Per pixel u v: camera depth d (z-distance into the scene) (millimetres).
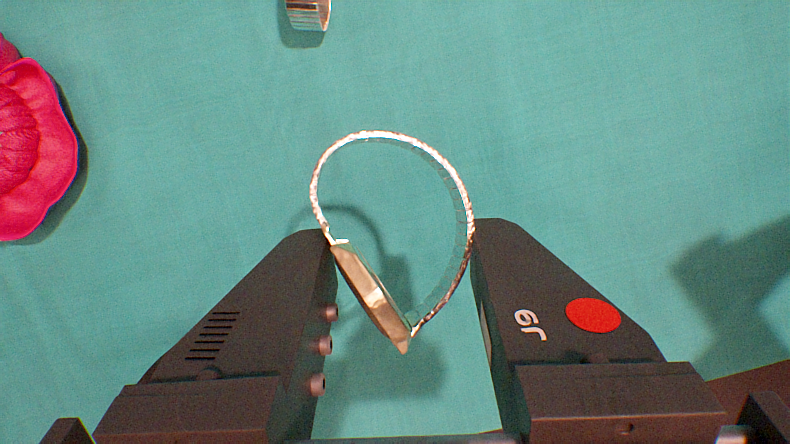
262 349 116
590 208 278
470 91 272
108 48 280
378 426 304
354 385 301
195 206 290
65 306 303
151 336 299
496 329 118
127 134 286
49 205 270
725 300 281
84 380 311
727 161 270
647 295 283
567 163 275
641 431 86
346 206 283
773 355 285
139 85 282
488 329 133
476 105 272
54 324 305
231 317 128
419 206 283
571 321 115
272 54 275
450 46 269
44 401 314
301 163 283
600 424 85
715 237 277
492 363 129
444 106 274
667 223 277
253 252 290
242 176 286
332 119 274
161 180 289
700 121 268
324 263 153
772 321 282
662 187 274
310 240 158
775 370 287
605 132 272
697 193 274
